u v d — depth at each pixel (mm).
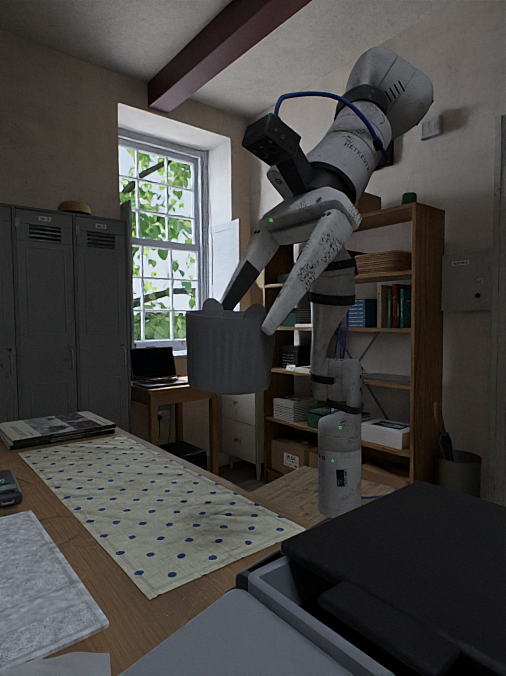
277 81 3083
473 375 2312
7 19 2428
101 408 2496
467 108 2283
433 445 2381
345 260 844
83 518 640
